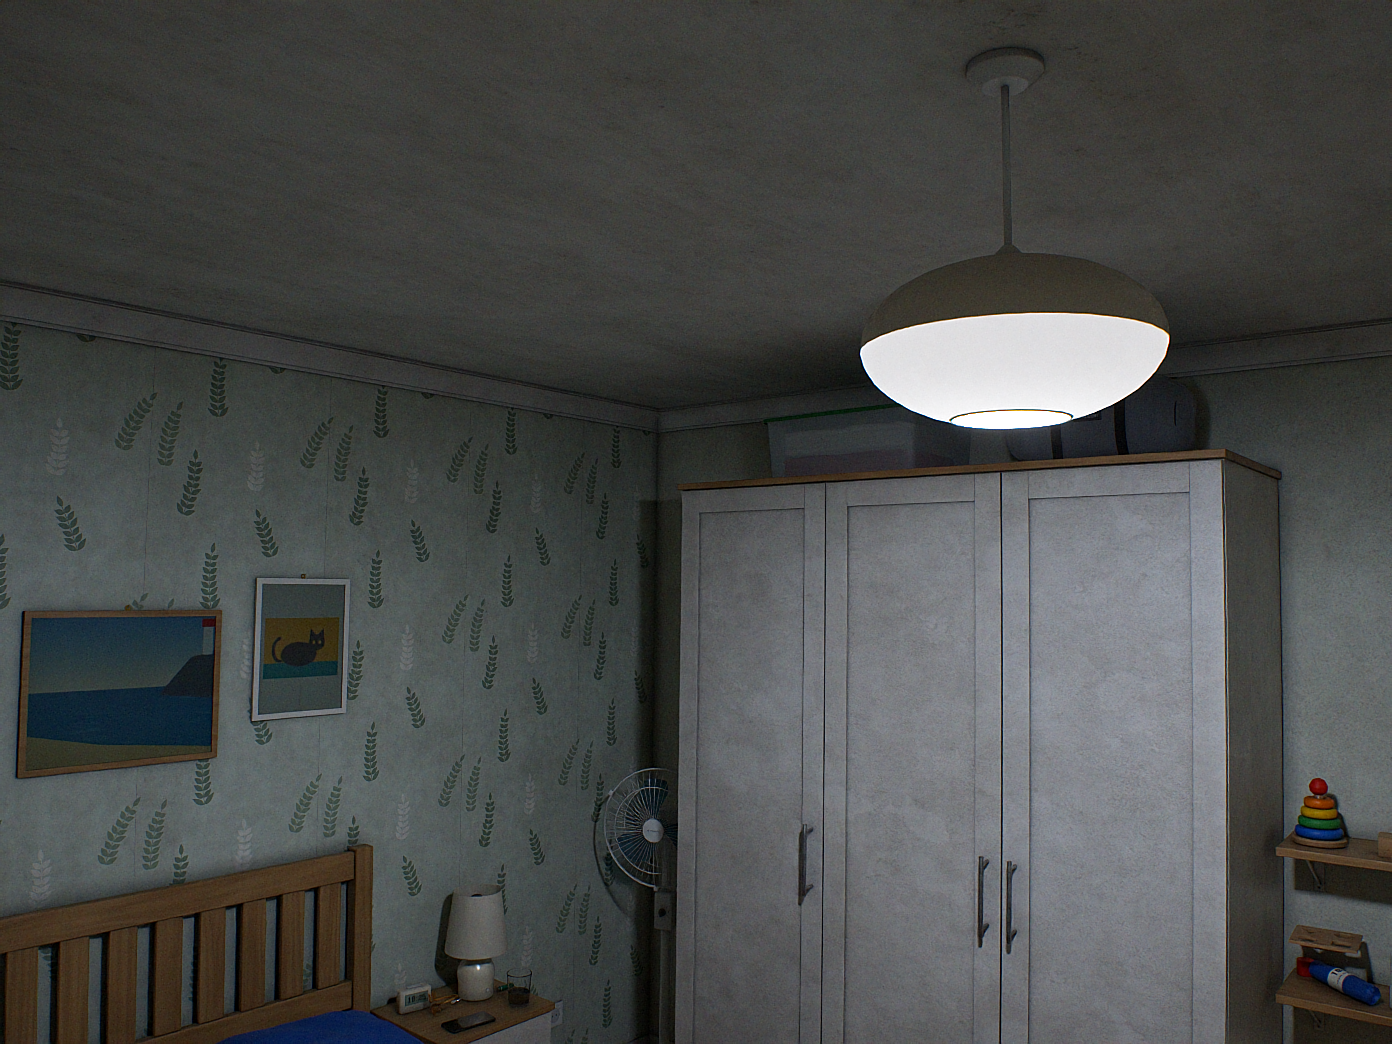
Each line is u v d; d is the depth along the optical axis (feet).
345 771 10.450
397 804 10.893
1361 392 8.905
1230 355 9.552
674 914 12.301
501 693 11.990
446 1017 10.357
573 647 12.862
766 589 10.443
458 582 11.589
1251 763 8.216
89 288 8.275
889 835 9.407
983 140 5.339
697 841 10.810
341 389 10.567
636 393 12.729
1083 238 6.813
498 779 11.912
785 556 10.320
